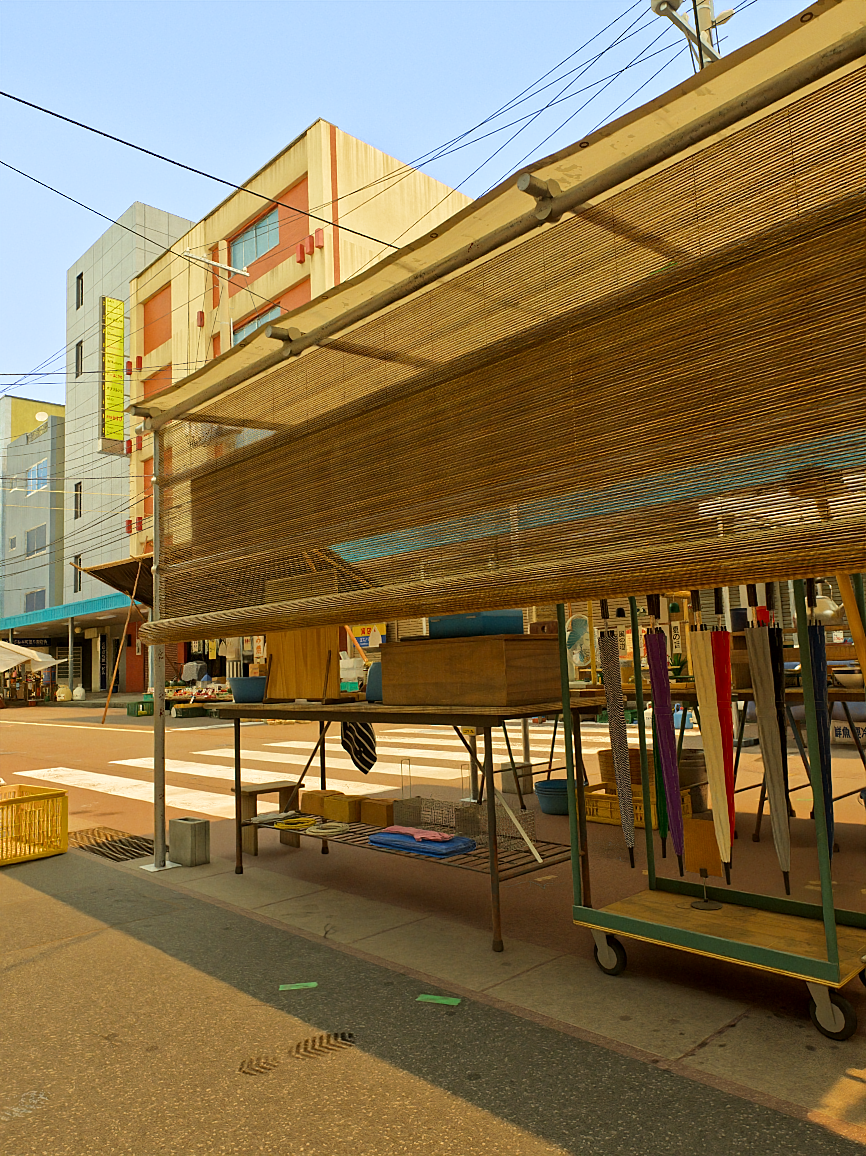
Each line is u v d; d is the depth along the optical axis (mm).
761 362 1738
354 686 14294
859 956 1894
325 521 3015
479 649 2469
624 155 2019
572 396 2230
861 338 1593
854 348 1601
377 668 2958
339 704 2986
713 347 1928
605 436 2137
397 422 2746
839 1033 1776
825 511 1781
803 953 1927
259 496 3162
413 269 2532
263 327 2963
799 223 1692
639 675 2571
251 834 3840
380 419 2653
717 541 1703
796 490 1736
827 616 3463
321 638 3095
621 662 4830
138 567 16506
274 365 3093
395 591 2418
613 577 1860
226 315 20233
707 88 1767
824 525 1550
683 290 1877
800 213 1692
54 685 27903
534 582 2028
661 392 1909
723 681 2277
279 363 3087
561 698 2562
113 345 30028
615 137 1936
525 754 5430
